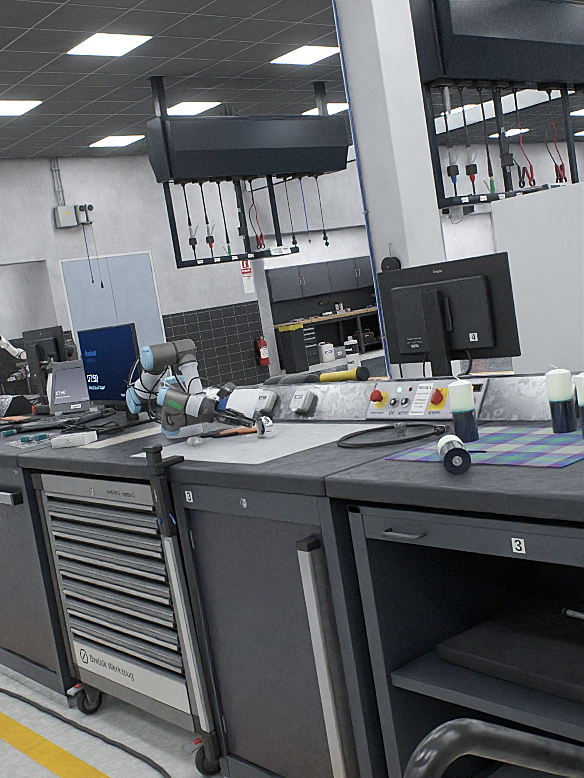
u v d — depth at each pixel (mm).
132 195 14429
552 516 1706
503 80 7389
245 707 2656
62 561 3415
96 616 3278
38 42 8092
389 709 2187
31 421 4642
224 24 8434
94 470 3030
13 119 10808
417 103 6593
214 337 15345
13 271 14381
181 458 2705
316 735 2424
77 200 13835
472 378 2716
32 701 3687
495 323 2958
